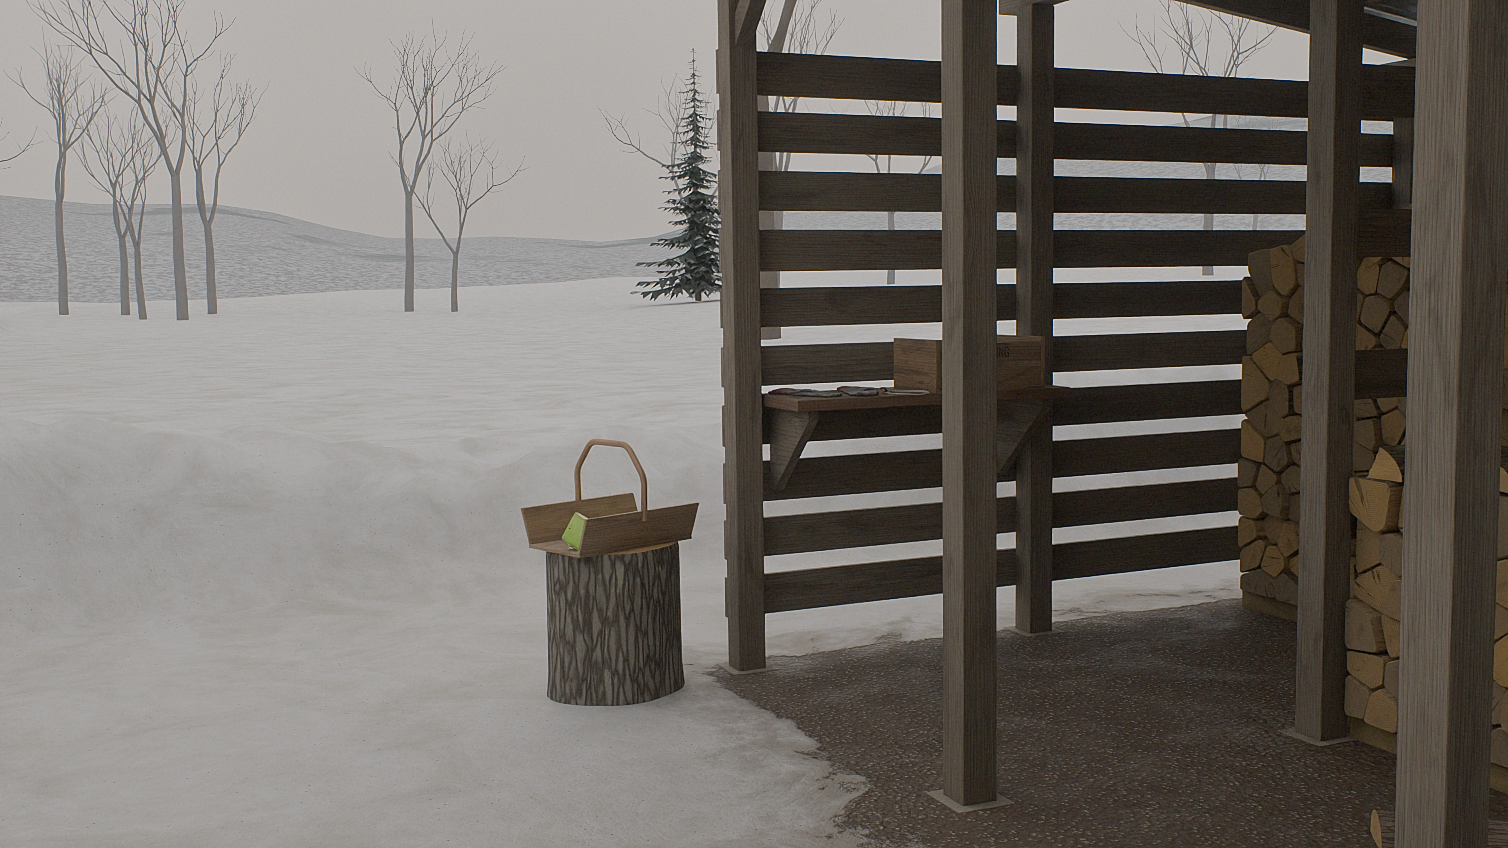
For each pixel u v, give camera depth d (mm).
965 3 3315
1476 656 2200
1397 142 5791
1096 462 5360
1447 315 2150
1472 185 2117
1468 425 2154
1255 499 5410
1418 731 2238
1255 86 5515
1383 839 3160
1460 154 2115
